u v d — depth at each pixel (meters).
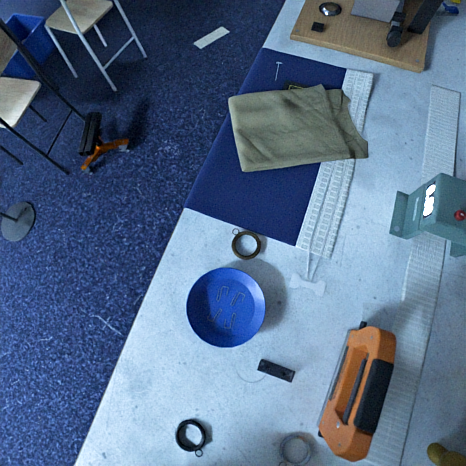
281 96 0.574
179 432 0.417
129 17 2.106
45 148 1.747
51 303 1.419
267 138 0.554
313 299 0.464
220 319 0.464
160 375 0.448
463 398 0.391
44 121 1.815
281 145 0.546
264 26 1.919
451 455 0.336
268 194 0.527
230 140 0.568
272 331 0.455
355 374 0.380
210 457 0.401
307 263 0.482
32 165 1.715
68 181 1.643
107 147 1.596
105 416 0.432
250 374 0.437
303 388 0.422
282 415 0.412
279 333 0.453
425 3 0.548
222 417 0.419
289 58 0.631
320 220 0.503
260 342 0.451
